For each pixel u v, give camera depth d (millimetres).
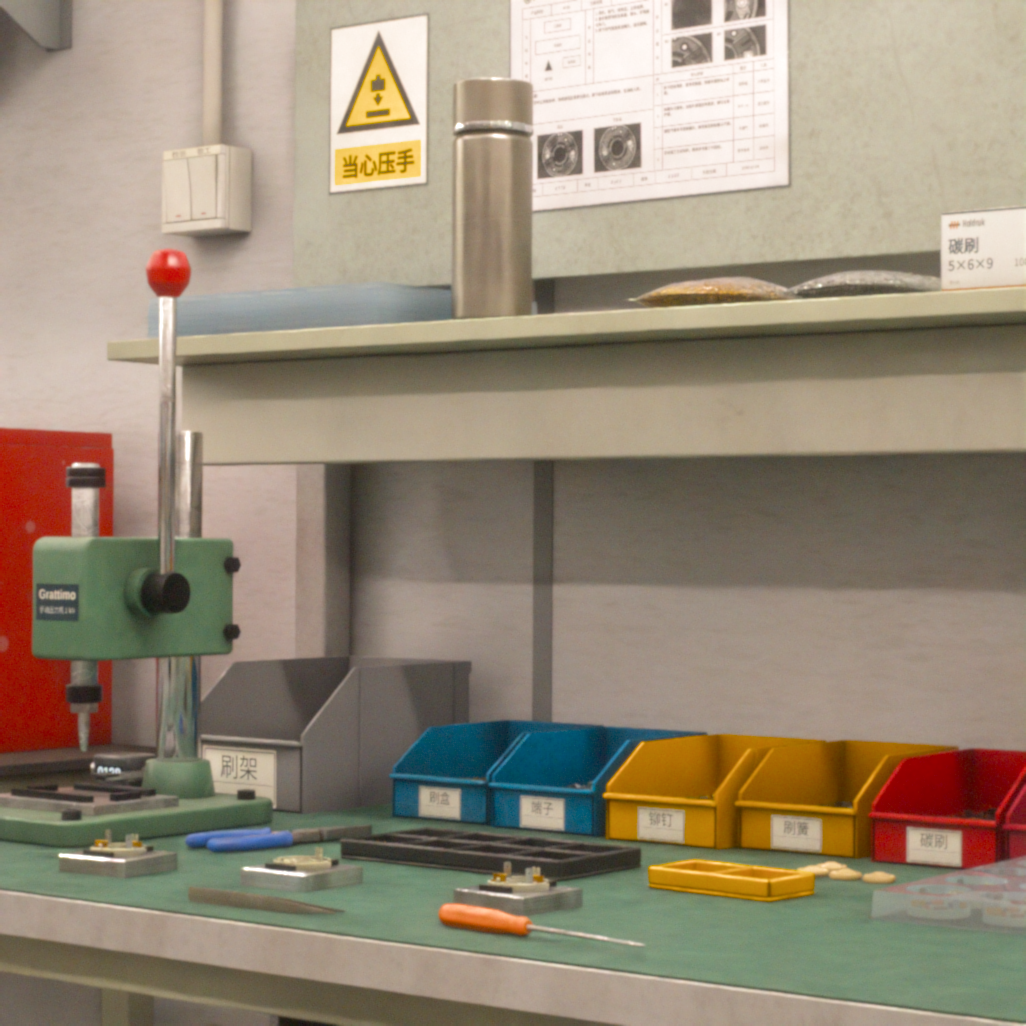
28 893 1703
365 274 2448
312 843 1983
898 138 2100
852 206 2126
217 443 2334
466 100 2099
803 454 1969
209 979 1657
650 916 1610
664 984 1386
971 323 1861
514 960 1448
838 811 1907
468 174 2097
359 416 2231
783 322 1882
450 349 2154
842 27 2134
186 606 2055
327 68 2481
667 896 1701
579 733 2198
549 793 2067
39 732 2581
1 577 2541
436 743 2221
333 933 1539
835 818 1915
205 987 1659
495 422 2140
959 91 2067
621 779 2034
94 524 2056
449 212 2386
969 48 2062
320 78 2486
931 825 1858
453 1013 1535
